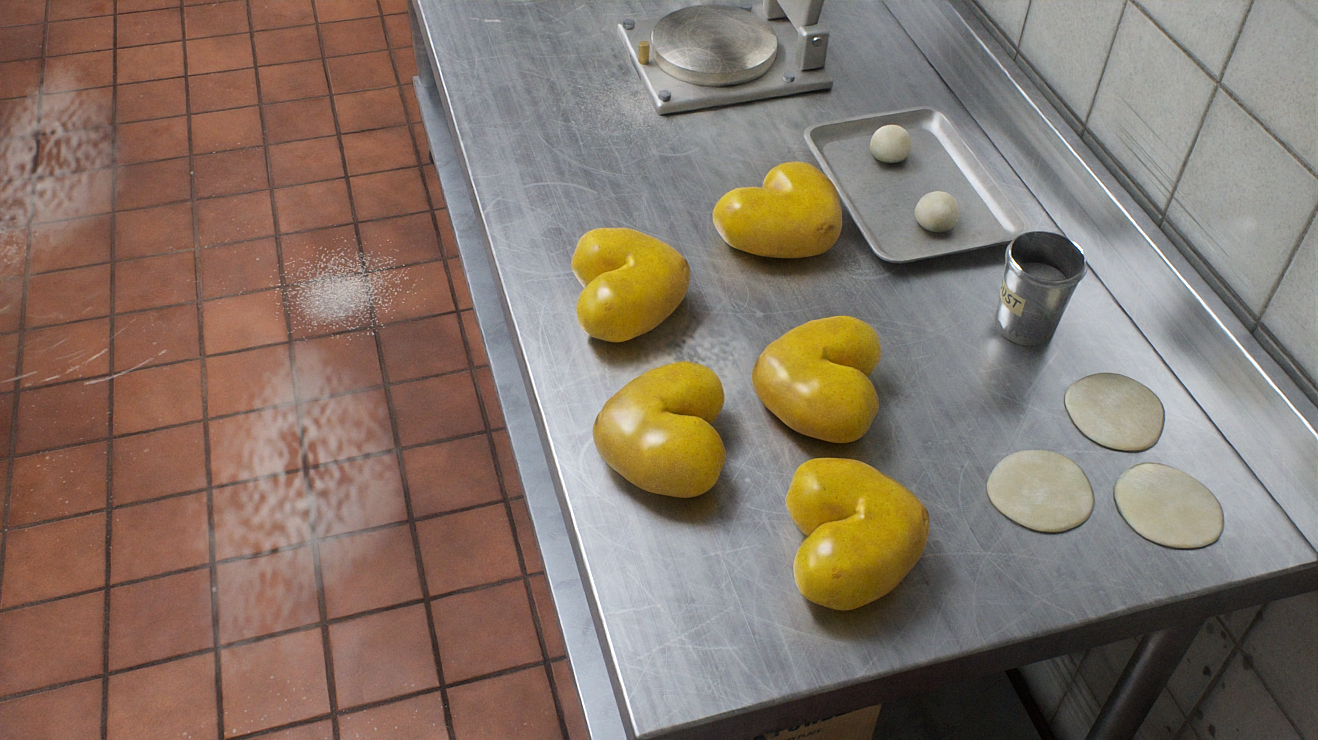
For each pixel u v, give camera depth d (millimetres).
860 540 981
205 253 2509
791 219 1260
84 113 2826
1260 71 1050
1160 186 1208
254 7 3152
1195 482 1097
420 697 1842
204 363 2300
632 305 1173
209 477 2117
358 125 2818
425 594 1964
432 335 2361
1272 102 1044
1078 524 1065
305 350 2328
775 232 1259
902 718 1615
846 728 1514
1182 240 1191
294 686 1851
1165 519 1068
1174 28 1145
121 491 2094
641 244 1223
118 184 2654
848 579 965
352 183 2674
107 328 2357
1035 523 1063
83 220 2571
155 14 3118
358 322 2382
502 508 2083
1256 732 1231
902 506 1009
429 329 2372
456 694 1846
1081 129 1318
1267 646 1188
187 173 2685
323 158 2732
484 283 2172
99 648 1890
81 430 2184
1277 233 1067
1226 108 1098
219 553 2011
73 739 1789
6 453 2146
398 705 1832
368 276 2472
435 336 2360
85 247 2514
